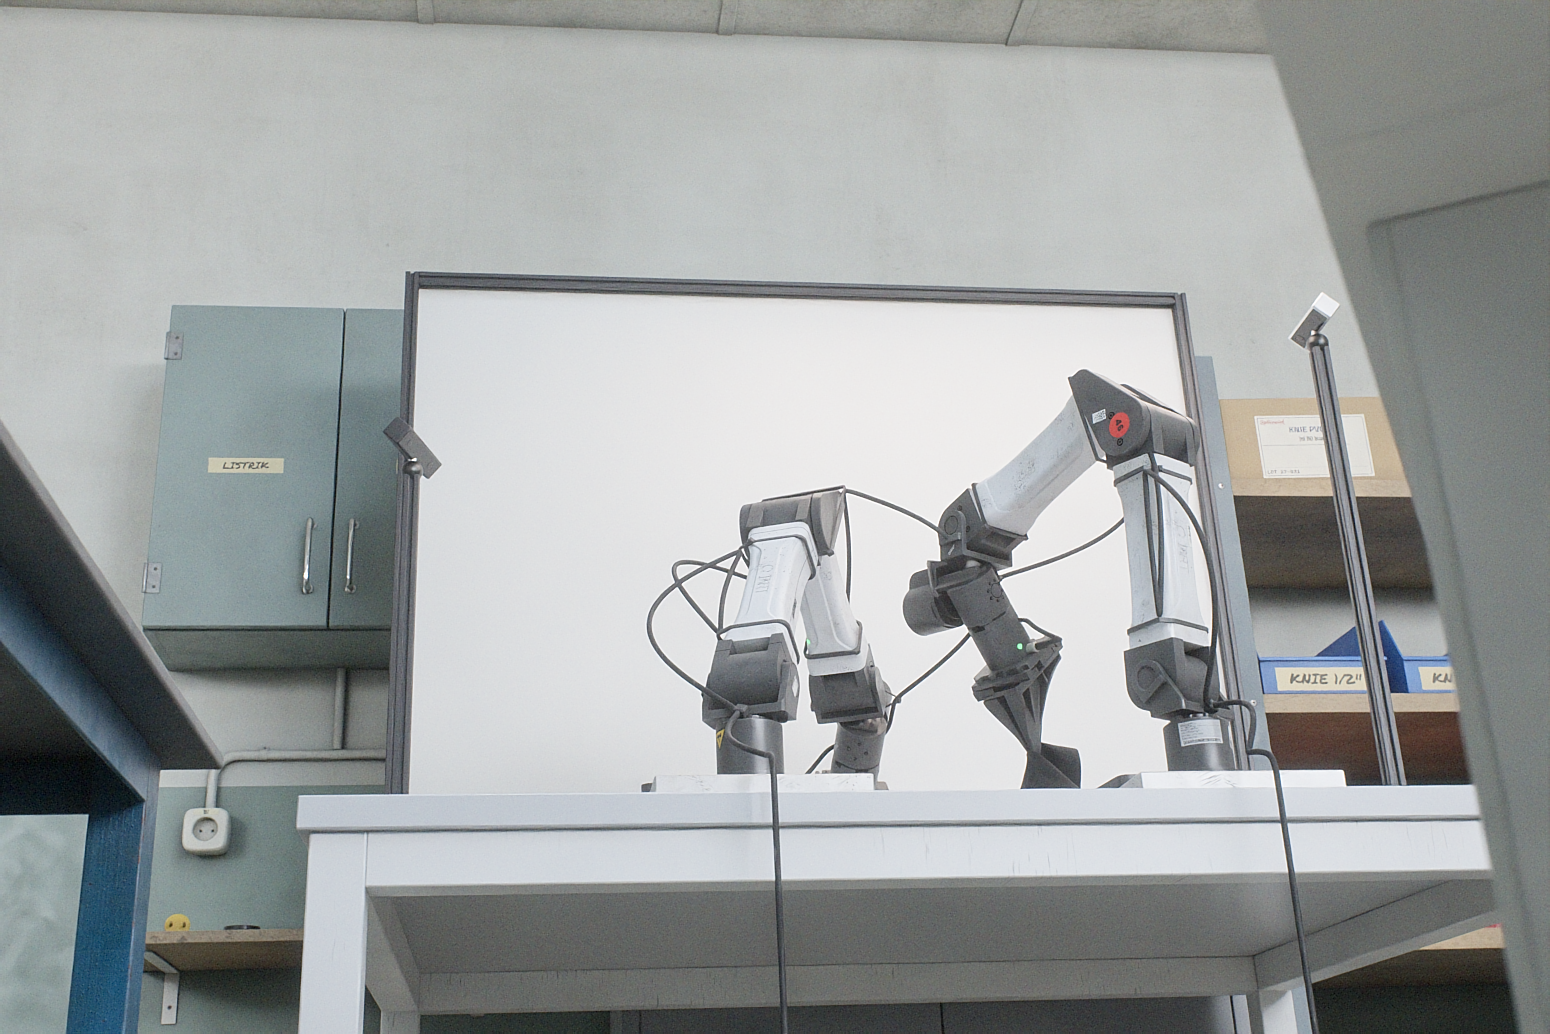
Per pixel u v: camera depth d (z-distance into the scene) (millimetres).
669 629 2542
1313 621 3272
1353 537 2167
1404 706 2744
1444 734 2883
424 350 2661
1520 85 429
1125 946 2281
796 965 2331
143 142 3382
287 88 3461
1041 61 3684
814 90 3595
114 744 1184
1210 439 2881
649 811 1502
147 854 1285
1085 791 1555
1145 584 1760
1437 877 1610
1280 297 3530
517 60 3544
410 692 2151
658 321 2727
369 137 3440
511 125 3485
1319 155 454
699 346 2719
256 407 2955
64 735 1256
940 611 1992
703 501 2623
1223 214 3590
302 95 3459
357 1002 1425
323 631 2845
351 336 3023
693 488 2629
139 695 1173
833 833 1524
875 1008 2483
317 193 3381
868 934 2107
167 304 3260
